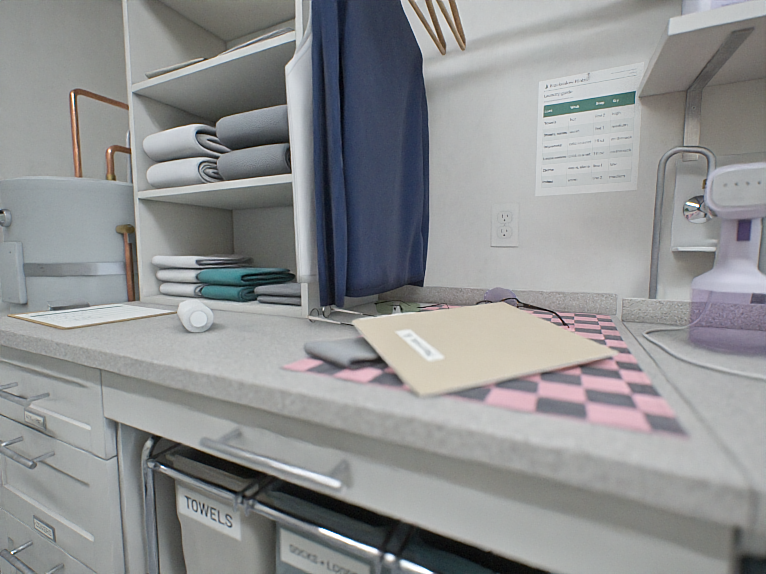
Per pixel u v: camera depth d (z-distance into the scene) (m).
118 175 1.615
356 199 0.666
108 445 0.629
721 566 0.266
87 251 1.098
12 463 0.815
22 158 1.329
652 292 0.824
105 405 0.613
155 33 1.096
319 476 0.371
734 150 0.768
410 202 0.929
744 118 0.757
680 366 0.484
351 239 0.669
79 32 1.468
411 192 0.931
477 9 0.967
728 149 0.772
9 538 0.842
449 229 1.046
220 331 0.701
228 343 0.609
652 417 0.335
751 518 0.243
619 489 0.273
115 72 1.590
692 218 0.797
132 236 1.176
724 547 0.264
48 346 0.642
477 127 0.991
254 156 0.860
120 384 0.588
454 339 0.517
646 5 0.813
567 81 0.890
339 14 0.641
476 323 0.579
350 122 0.643
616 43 0.842
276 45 0.810
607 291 0.888
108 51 1.563
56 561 0.739
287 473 0.385
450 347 0.491
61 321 0.782
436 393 0.386
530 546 0.324
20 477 0.802
